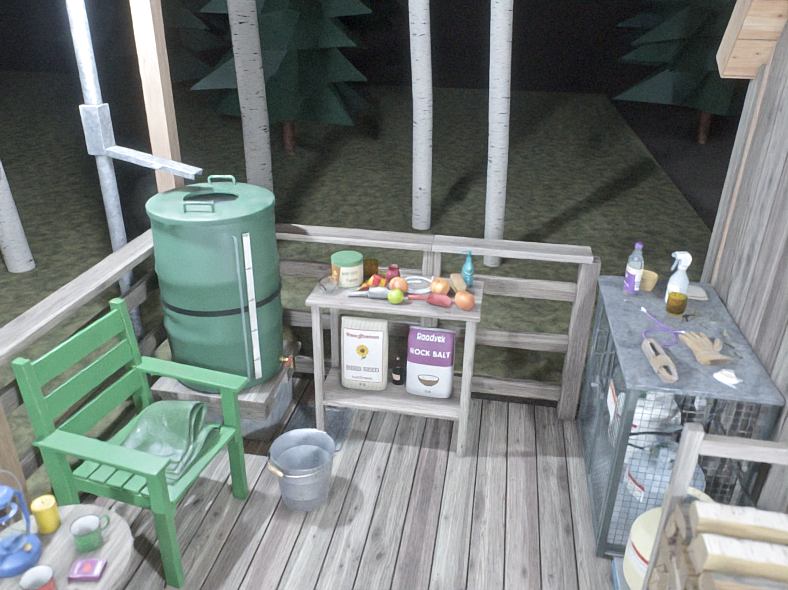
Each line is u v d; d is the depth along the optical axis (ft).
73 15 8.818
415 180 19.715
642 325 8.719
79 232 19.632
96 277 9.076
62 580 6.227
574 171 26.634
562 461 10.416
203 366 9.851
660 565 6.647
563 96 44.226
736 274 8.964
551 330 14.426
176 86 46.356
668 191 24.211
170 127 10.491
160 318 14.729
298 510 9.362
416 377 10.541
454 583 8.282
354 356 10.552
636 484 8.117
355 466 10.275
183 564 8.502
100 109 9.389
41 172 25.601
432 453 10.557
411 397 10.630
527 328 14.497
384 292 9.865
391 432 11.037
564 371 11.065
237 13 16.180
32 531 6.773
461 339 11.204
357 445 10.717
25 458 7.973
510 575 8.402
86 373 8.238
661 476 8.526
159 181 10.825
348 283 10.068
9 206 16.324
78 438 7.665
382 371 10.644
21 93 42.824
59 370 7.830
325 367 11.986
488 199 16.900
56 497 8.187
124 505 9.442
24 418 11.341
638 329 8.617
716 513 5.814
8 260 16.782
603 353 8.693
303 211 21.648
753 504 7.546
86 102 9.343
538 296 10.593
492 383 11.475
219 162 27.302
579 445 10.782
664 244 19.273
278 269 10.187
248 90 17.037
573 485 9.921
